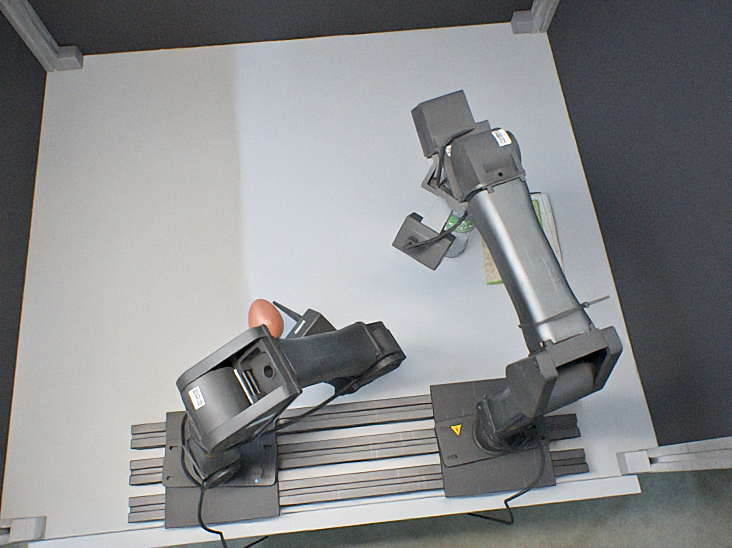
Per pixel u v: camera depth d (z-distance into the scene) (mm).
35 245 1141
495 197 583
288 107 1257
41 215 1164
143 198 1179
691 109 833
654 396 1011
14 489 984
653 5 902
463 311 1098
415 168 1206
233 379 622
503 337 1080
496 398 798
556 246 1130
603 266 1131
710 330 838
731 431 813
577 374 600
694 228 853
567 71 1239
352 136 1232
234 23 1261
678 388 934
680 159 871
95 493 982
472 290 1112
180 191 1185
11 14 1132
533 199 1158
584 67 1158
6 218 1073
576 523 1622
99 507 975
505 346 1074
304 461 963
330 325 799
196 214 1166
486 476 951
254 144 1224
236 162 1209
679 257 897
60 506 975
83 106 1256
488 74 1290
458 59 1304
